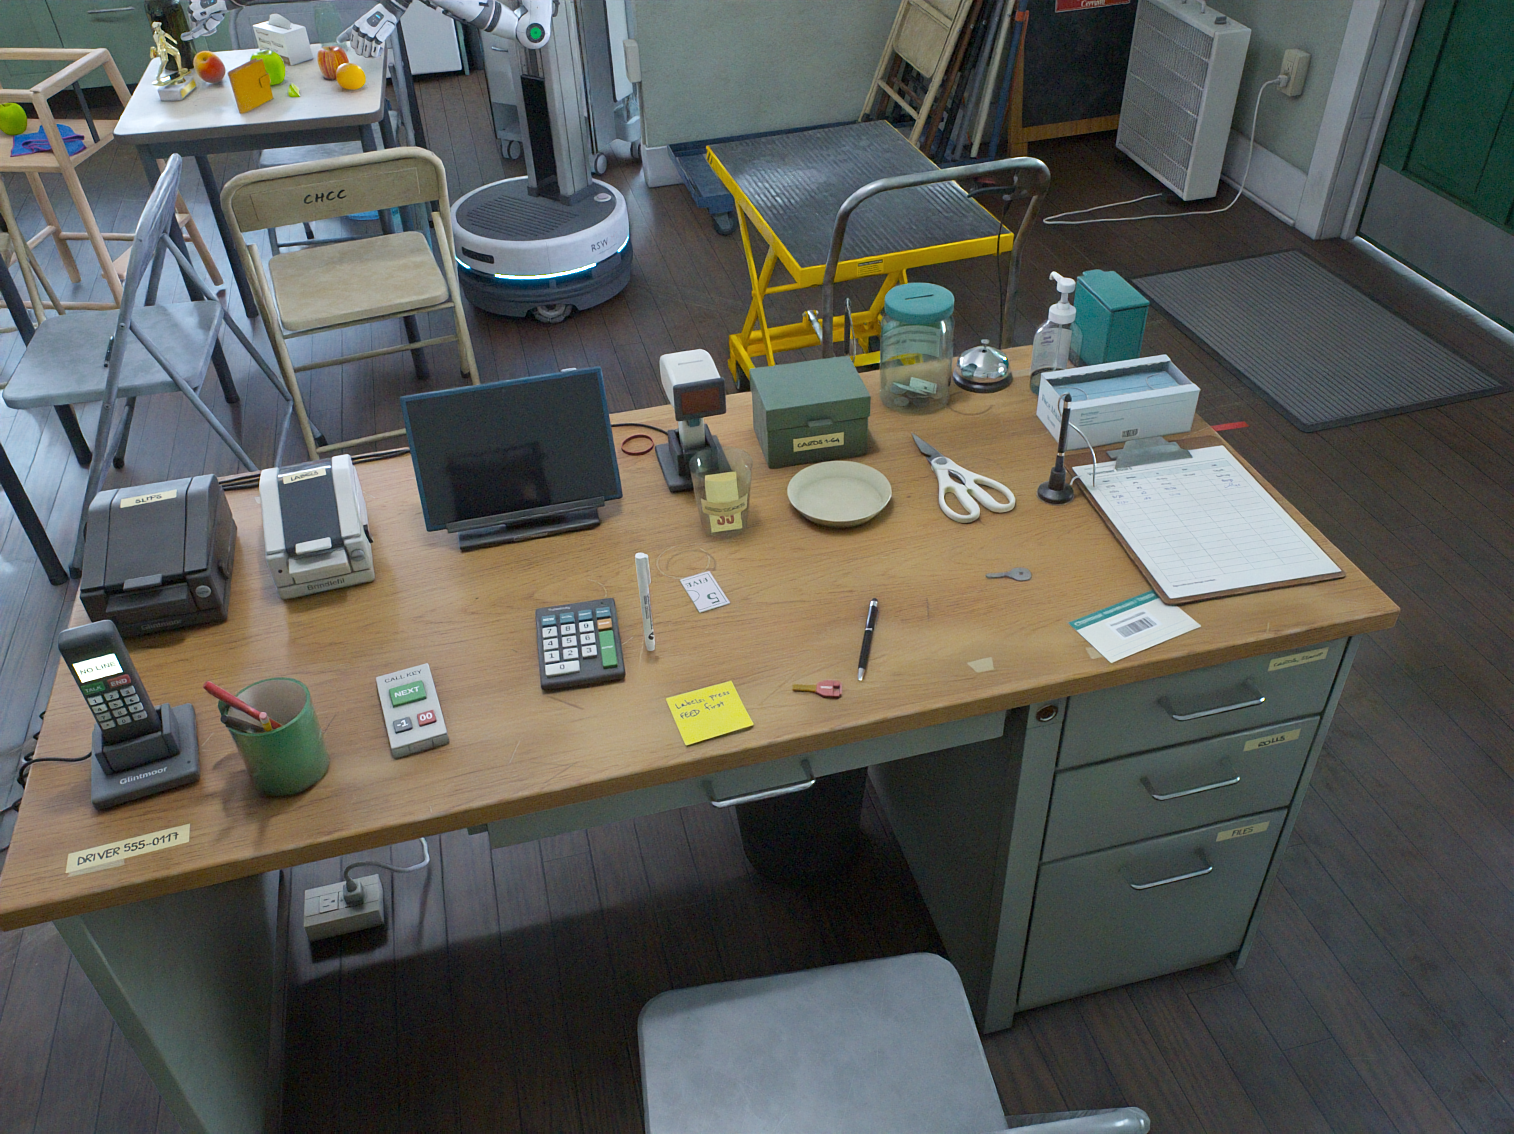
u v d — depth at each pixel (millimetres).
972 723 1402
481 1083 1822
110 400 2546
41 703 2478
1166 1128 1738
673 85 4238
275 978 1972
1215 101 3905
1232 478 1638
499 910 2054
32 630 2652
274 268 3000
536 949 1994
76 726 1365
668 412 1827
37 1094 1841
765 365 3419
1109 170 4390
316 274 2968
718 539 1584
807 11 4204
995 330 3526
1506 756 2240
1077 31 4344
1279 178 4000
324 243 4143
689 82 4246
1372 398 3162
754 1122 1320
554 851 2144
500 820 1304
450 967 1974
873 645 1419
